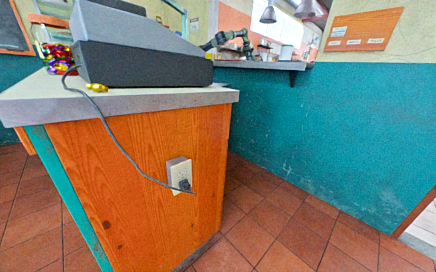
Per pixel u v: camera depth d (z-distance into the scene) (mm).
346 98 1053
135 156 402
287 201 1308
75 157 315
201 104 471
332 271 854
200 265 834
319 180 1328
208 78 577
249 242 967
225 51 3503
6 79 1647
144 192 461
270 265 858
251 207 1221
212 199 742
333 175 1238
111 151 358
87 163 334
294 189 1455
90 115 296
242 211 1179
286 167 1527
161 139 436
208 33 1816
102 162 353
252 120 1679
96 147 334
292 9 4661
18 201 1115
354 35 930
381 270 876
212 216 803
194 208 667
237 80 1684
